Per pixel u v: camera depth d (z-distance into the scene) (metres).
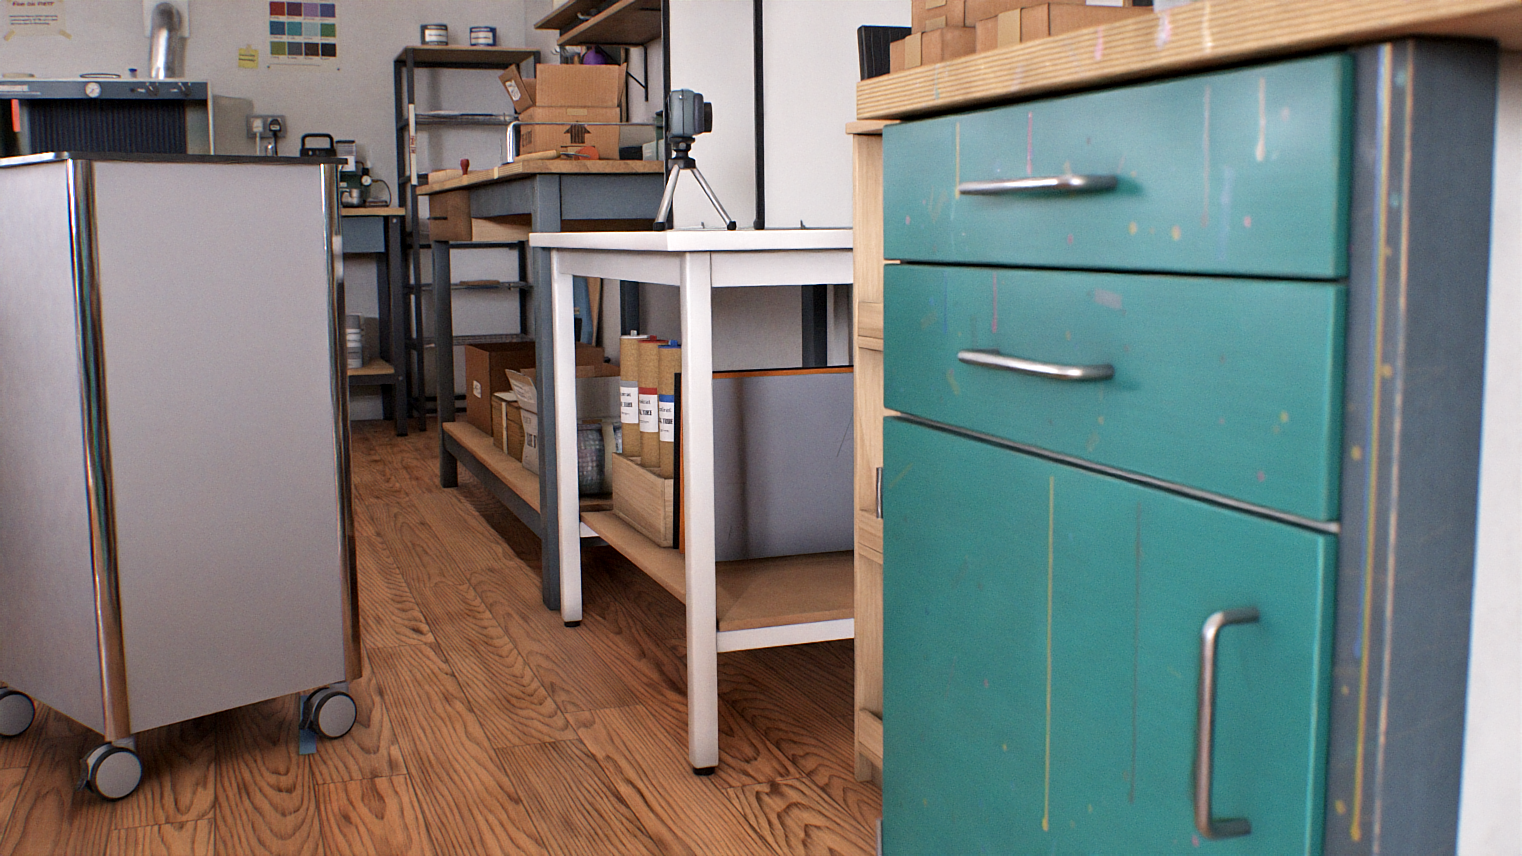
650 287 4.595
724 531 2.405
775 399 2.386
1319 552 0.871
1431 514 0.834
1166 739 1.028
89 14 5.688
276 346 2.144
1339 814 0.877
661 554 2.527
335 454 2.226
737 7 2.704
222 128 5.899
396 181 6.146
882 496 1.463
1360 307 0.840
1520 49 0.862
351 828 1.926
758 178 2.231
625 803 2.005
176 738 2.275
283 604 2.184
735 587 2.288
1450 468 0.835
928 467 1.363
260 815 1.969
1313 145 0.857
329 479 2.226
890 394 1.433
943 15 1.830
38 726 2.331
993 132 1.215
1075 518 1.127
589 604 3.084
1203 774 0.927
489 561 3.497
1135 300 1.037
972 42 1.790
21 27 5.612
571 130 3.379
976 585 1.286
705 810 1.978
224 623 2.117
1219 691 0.969
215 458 2.088
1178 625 1.009
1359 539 0.851
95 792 2.001
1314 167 0.857
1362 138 0.831
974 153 1.247
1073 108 1.098
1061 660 1.157
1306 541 0.881
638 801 2.012
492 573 3.373
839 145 2.270
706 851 1.846
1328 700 0.885
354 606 2.267
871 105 1.388
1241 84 0.915
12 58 5.616
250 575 2.142
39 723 2.346
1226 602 0.957
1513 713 0.934
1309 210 0.863
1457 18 0.733
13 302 2.082
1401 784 0.851
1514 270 0.892
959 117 1.269
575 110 3.375
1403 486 0.825
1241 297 0.927
